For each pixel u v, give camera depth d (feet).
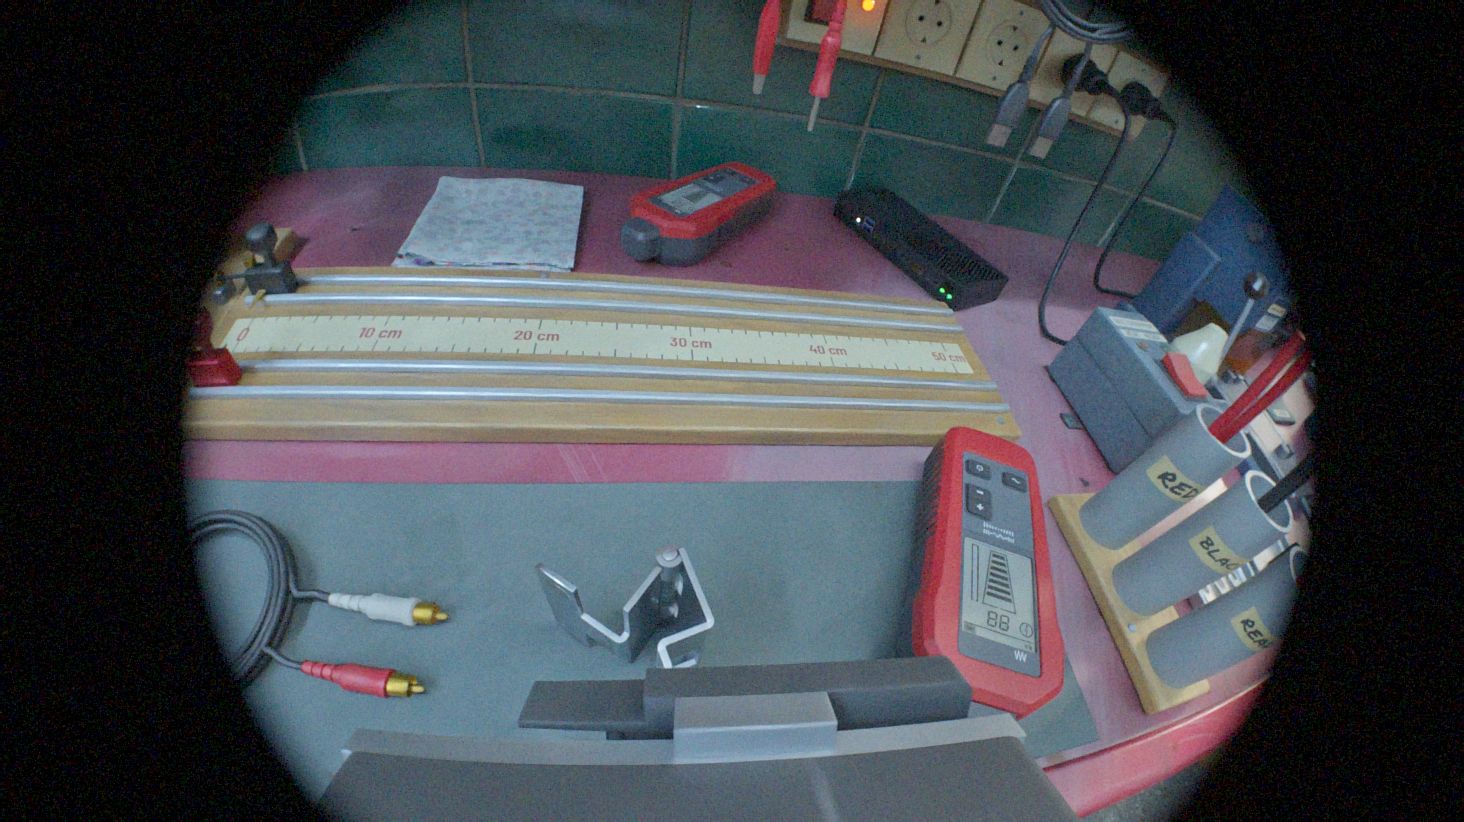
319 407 0.823
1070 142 1.735
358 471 0.818
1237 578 1.001
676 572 0.593
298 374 0.858
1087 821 3.009
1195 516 0.761
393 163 1.507
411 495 0.803
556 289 1.138
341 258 1.167
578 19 1.282
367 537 0.743
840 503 0.953
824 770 0.206
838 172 1.772
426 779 0.184
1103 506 0.936
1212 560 0.719
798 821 0.181
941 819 0.180
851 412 1.053
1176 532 0.791
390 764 0.188
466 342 0.983
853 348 1.191
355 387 0.842
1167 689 0.780
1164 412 1.008
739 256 1.462
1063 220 2.020
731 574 0.823
